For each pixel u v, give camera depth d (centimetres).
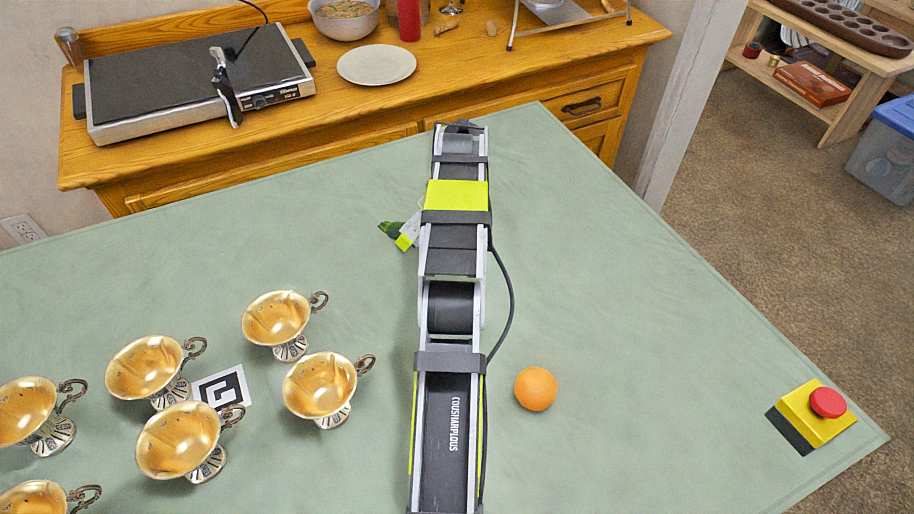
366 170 105.7
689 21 143.7
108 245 91.2
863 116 236.6
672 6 149.1
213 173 109.9
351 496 64.6
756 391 74.9
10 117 124.2
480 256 49.7
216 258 89.7
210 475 65.3
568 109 140.8
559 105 139.7
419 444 49.5
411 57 121.5
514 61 123.9
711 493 65.5
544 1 137.8
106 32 117.6
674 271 89.4
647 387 75.0
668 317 83.1
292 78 107.8
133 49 122.3
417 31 127.6
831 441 70.2
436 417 53.1
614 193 102.3
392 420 71.1
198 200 99.1
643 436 70.2
